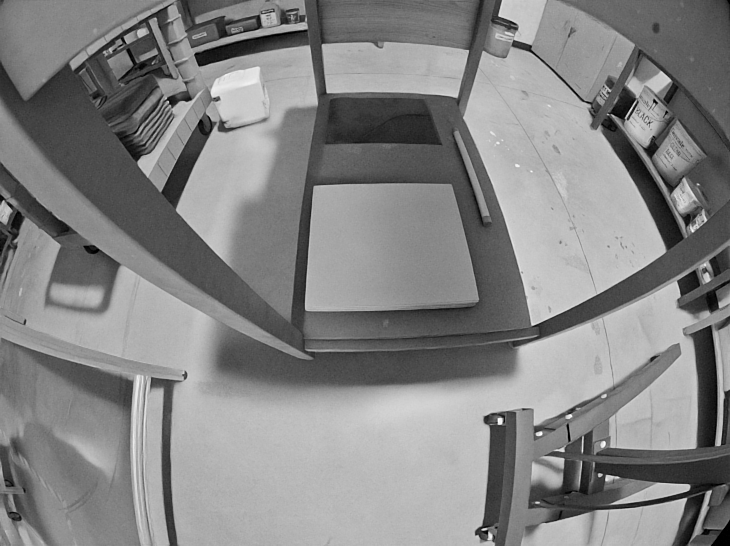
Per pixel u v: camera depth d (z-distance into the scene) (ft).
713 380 1.549
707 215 1.855
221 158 3.831
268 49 6.058
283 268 2.940
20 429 1.537
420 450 2.080
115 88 2.850
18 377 2.011
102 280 2.918
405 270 2.031
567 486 1.666
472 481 1.887
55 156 0.206
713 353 1.796
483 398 2.261
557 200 3.335
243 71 3.491
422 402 2.287
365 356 2.505
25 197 1.587
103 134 0.297
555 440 1.599
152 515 1.573
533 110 4.474
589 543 1.131
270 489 1.910
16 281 2.940
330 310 2.006
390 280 1.999
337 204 2.324
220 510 1.751
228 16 5.831
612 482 1.512
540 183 3.480
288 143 3.889
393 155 2.784
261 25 5.794
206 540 1.538
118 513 1.458
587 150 3.971
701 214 1.927
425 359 2.471
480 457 1.995
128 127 2.475
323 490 1.923
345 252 2.112
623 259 2.862
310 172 2.695
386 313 2.027
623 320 2.459
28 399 1.885
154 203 0.469
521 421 1.725
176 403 2.256
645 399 1.913
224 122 3.901
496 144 3.854
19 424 1.578
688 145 1.988
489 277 2.131
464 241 2.133
